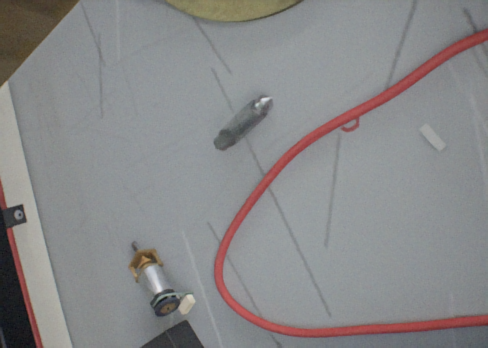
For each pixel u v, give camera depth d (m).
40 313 0.341
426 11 0.220
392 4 0.227
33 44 0.066
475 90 0.216
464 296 0.230
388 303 0.247
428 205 0.232
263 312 0.280
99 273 0.334
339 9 0.238
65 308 0.354
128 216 0.315
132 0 0.291
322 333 0.261
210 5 0.264
